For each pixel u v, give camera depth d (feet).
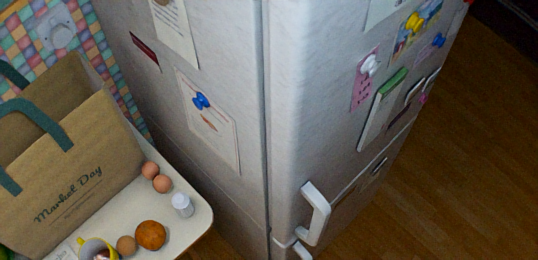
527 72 7.120
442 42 2.434
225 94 1.984
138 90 3.431
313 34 1.264
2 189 2.293
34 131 2.908
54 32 2.654
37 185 2.533
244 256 5.342
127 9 2.243
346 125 2.219
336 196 3.524
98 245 3.023
